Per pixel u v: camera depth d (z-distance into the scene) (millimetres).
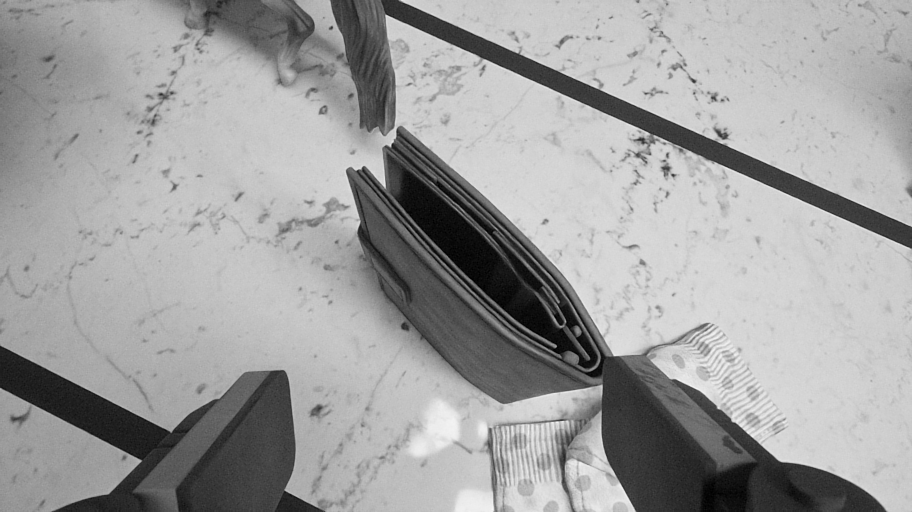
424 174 137
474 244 141
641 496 80
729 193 288
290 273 250
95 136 266
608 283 263
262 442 81
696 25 330
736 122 306
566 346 128
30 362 226
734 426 75
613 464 93
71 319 234
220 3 302
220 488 66
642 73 312
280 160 271
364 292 250
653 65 315
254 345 237
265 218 259
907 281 279
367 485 221
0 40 280
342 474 221
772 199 289
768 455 68
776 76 321
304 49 296
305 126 279
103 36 287
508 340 121
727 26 332
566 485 222
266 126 277
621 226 275
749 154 299
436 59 302
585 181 283
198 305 241
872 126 314
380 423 230
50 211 250
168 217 254
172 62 285
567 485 216
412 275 153
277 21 301
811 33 336
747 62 323
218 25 297
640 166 289
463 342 168
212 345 235
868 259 281
